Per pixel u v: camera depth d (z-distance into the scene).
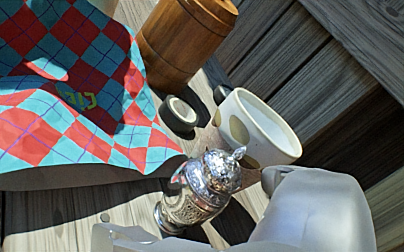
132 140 0.304
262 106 0.324
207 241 0.296
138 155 0.291
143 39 0.404
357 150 0.694
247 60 0.754
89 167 0.261
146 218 0.267
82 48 0.324
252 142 0.273
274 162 0.278
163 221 0.269
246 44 0.766
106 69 0.332
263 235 0.096
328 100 0.586
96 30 0.326
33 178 0.222
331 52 0.601
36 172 0.226
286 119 0.644
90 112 0.306
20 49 0.289
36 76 0.264
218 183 0.231
